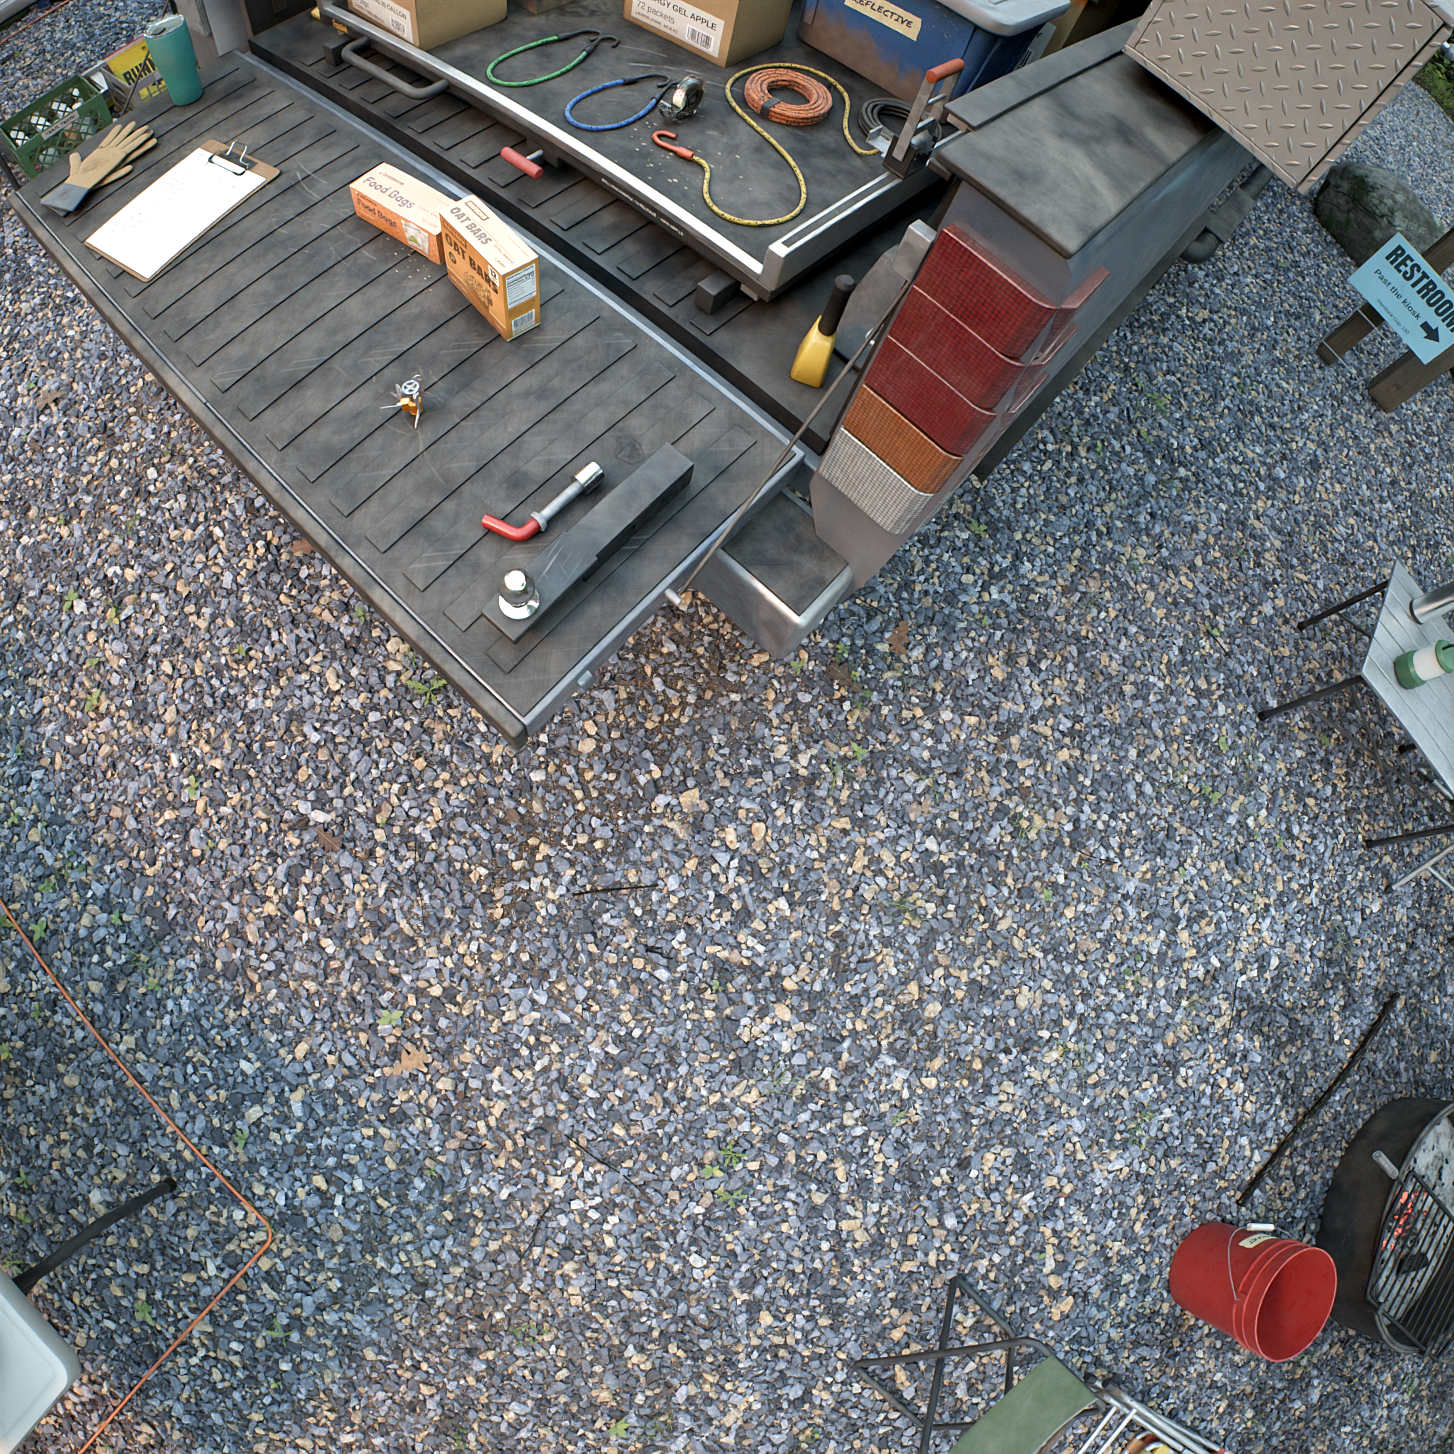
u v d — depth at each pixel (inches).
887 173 43.99
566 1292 59.31
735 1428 58.00
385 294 42.69
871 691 77.49
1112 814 79.20
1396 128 159.33
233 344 40.34
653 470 40.46
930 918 72.95
